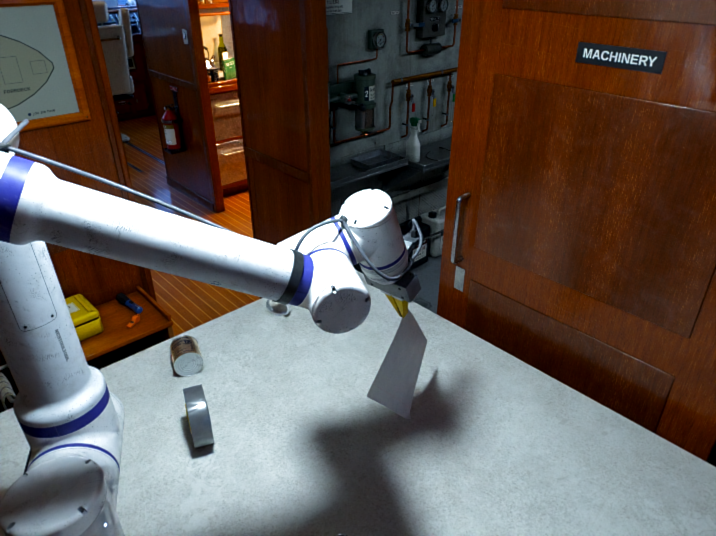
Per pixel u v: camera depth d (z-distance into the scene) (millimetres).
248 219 4235
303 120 2265
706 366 1326
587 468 1306
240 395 1517
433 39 3179
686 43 1134
